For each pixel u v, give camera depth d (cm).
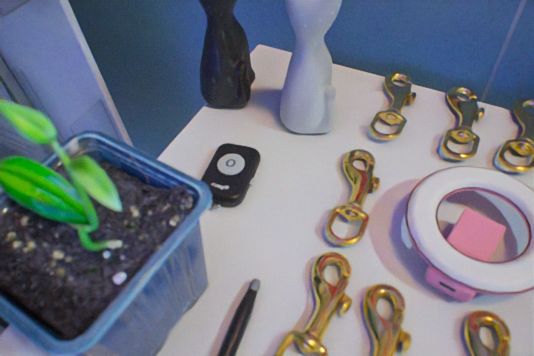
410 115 33.4
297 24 26.7
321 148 31.7
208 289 25.2
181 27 50.8
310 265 25.8
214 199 28.4
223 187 28.6
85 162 14.3
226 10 29.7
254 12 44.3
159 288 19.4
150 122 69.9
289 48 45.5
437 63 38.9
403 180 29.5
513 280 22.1
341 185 29.5
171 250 17.8
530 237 24.4
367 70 42.9
